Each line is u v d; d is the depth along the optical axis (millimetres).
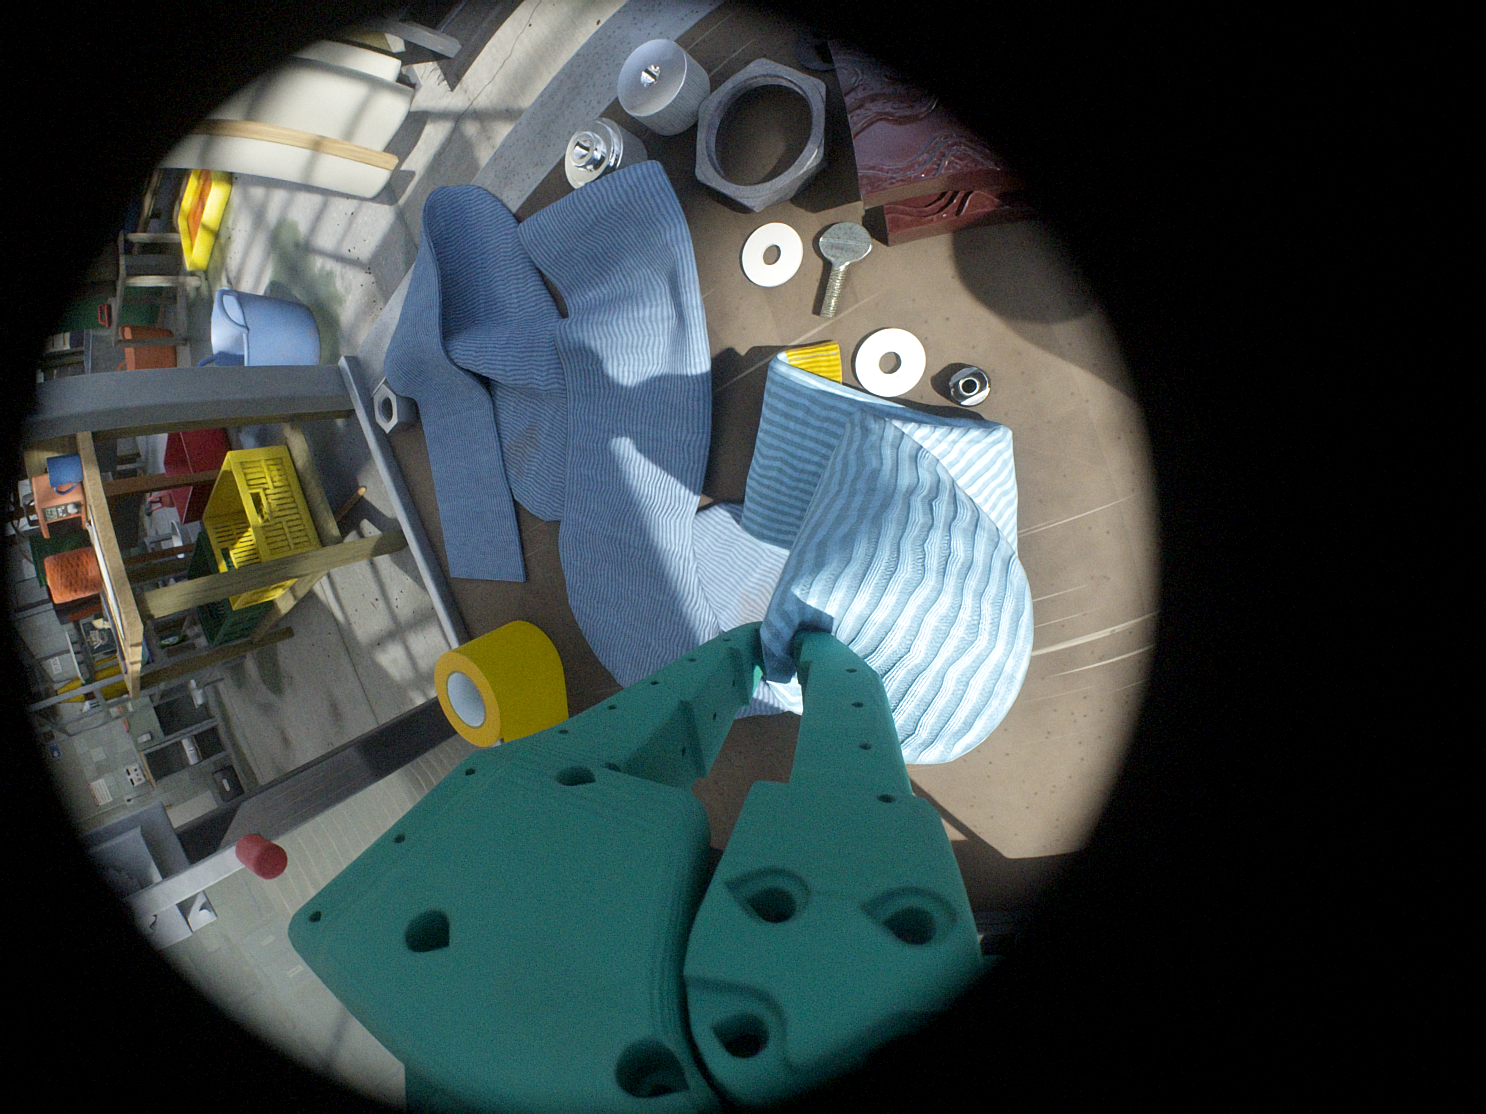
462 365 280
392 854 57
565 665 323
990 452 145
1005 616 81
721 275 204
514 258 264
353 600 2098
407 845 58
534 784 53
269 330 1616
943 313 159
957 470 145
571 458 268
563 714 328
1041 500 154
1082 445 142
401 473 388
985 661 80
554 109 230
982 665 80
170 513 4283
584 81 216
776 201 180
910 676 86
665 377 227
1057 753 164
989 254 145
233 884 5120
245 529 1996
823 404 172
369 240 1467
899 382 172
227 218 2149
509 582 338
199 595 1228
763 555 219
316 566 1472
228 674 4158
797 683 104
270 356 1644
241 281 2158
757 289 197
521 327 268
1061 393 143
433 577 380
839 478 116
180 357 3069
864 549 92
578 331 224
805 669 89
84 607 1900
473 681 291
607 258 224
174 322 3035
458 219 282
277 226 1830
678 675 92
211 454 2089
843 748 65
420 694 1923
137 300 2726
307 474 1600
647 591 262
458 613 385
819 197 173
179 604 1188
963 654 81
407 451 376
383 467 383
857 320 177
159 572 2321
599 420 254
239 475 1506
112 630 1468
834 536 99
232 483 1707
